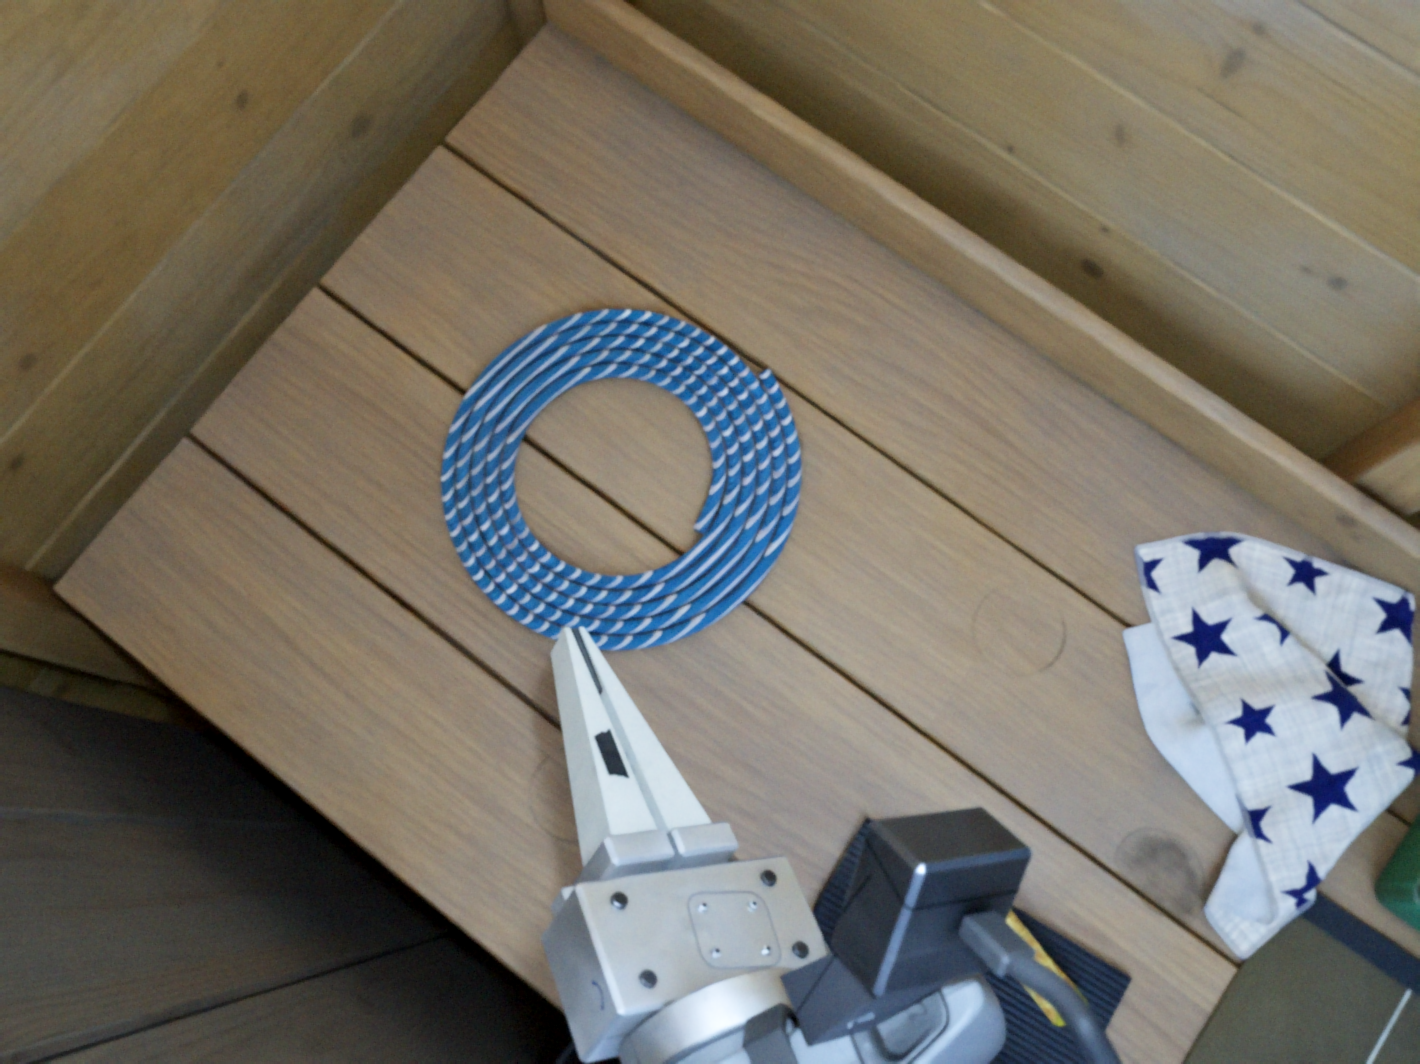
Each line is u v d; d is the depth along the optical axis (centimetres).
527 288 100.3
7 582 96.3
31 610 97.5
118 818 89.4
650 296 100.0
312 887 108.8
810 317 99.3
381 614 94.8
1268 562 94.2
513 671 93.6
